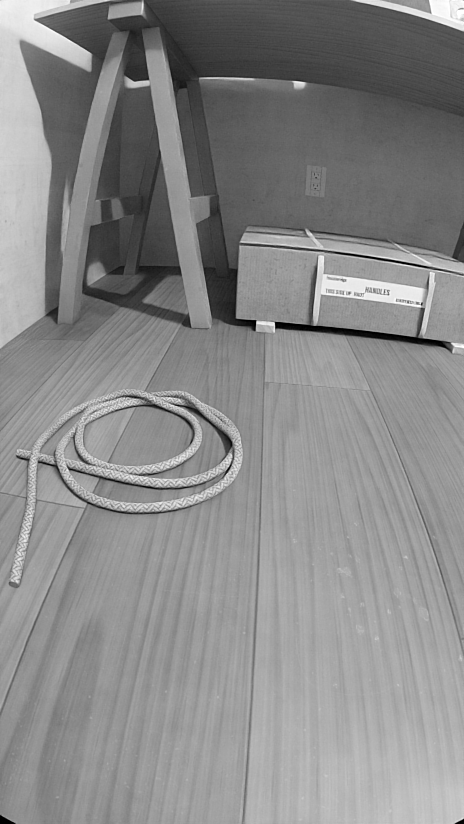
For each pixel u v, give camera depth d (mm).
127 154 1249
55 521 383
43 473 445
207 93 1122
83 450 472
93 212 842
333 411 601
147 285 1196
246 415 580
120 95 1104
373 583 337
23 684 227
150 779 179
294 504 429
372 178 1238
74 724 208
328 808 161
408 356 813
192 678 255
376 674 256
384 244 1021
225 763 196
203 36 679
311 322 866
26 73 575
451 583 330
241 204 1331
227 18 569
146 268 1420
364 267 800
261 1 478
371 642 283
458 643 271
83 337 814
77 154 935
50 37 590
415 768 179
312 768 191
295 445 523
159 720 222
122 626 290
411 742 199
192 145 1228
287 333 876
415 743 198
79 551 354
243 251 806
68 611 295
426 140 1133
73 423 539
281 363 738
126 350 760
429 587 329
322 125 1158
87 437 513
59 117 779
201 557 362
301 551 372
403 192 1249
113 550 360
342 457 504
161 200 1337
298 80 1033
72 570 333
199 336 834
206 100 1137
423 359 806
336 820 152
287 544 380
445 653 265
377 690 244
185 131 1201
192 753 201
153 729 215
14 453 471
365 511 421
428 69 686
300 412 594
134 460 480
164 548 368
